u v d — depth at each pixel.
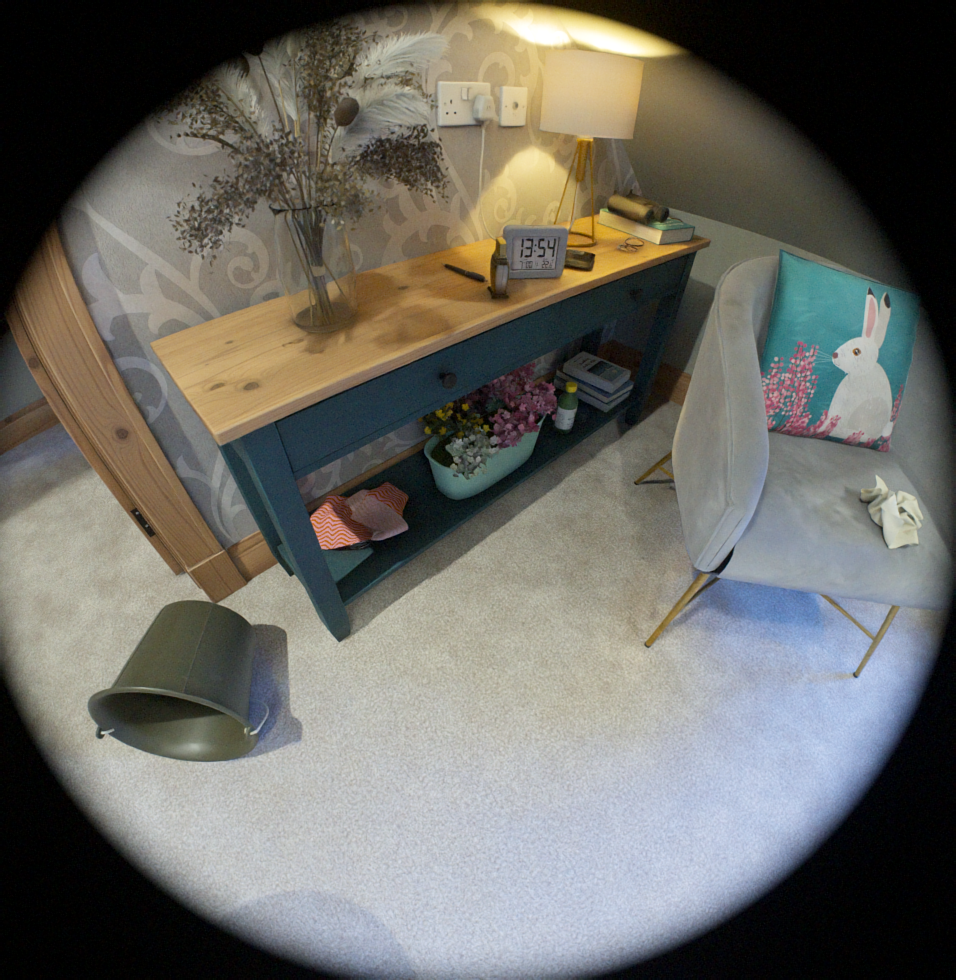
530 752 0.883
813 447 0.896
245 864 0.716
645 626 1.087
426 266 0.916
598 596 1.147
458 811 0.804
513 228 0.794
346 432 0.693
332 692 0.963
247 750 0.812
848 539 0.712
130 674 0.694
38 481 1.413
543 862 0.742
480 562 1.217
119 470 0.761
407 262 0.934
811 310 0.777
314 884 0.704
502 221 1.097
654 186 1.351
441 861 0.743
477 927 0.666
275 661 1.008
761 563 0.730
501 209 1.071
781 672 0.993
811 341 0.795
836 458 0.872
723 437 0.691
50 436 1.597
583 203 1.264
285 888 0.694
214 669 0.758
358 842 0.760
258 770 0.840
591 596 1.147
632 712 0.939
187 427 0.835
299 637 1.053
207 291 0.723
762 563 0.730
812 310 0.776
